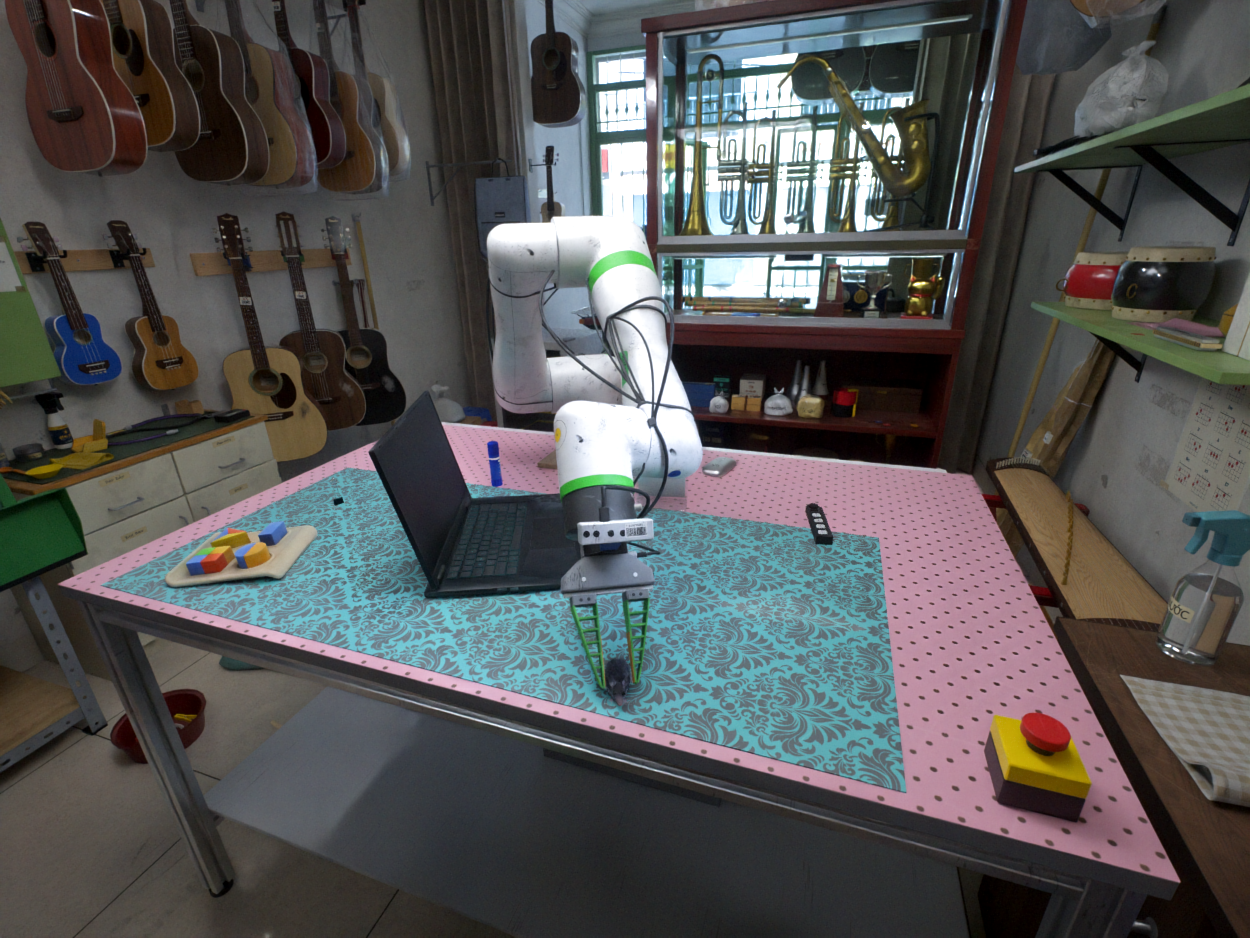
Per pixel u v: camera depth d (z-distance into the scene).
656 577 0.982
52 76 1.695
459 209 3.853
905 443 2.614
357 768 1.348
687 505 1.244
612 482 0.770
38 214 1.944
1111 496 1.856
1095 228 2.182
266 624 0.885
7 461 1.860
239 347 2.658
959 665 0.772
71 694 1.753
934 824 0.577
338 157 2.519
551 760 1.357
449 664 0.793
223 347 2.587
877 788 0.605
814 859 1.130
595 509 0.754
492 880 1.106
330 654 0.820
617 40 5.646
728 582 0.964
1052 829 0.559
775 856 1.137
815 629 0.845
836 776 0.619
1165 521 1.562
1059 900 0.606
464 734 1.434
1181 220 1.639
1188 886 0.618
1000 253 3.072
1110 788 0.599
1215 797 0.657
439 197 3.870
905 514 1.182
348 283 2.897
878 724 0.681
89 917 1.281
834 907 1.049
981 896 1.209
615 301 0.978
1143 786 0.704
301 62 2.379
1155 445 1.646
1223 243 1.450
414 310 3.751
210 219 2.476
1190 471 1.479
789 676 0.757
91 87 1.676
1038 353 2.627
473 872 1.121
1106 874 0.533
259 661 0.899
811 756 0.641
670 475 0.882
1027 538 1.576
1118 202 2.023
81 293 2.077
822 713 0.698
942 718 0.689
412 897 1.305
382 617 0.895
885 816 0.593
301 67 2.385
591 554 0.758
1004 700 0.713
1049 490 1.797
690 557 1.041
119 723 1.699
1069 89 2.598
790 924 1.025
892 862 1.121
